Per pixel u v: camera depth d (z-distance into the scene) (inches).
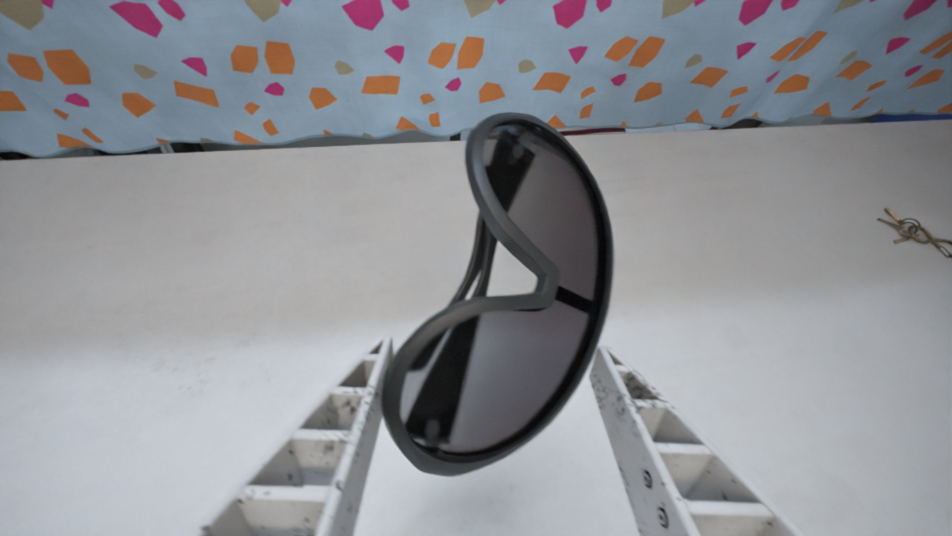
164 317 14.25
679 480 4.19
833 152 20.00
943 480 12.90
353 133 18.72
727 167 19.14
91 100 15.36
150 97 15.90
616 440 4.72
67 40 13.54
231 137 17.85
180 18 13.05
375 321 14.56
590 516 11.94
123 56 14.22
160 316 14.26
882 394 14.17
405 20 14.29
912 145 20.53
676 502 3.44
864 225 17.83
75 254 15.27
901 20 16.39
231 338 14.00
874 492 12.63
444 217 16.93
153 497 11.64
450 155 18.65
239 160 17.89
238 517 3.34
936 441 13.48
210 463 12.13
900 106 21.13
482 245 6.33
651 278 15.99
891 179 19.29
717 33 15.75
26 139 16.48
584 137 19.65
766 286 16.07
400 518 11.68
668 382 14.00
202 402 12.95
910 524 12.25
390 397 4.57
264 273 15.27
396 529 11.55
